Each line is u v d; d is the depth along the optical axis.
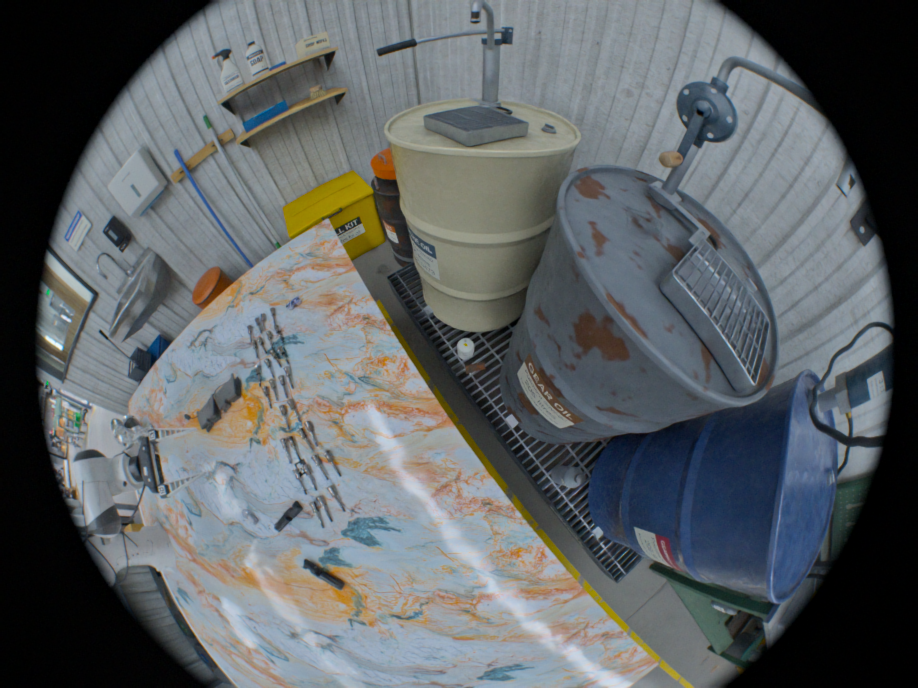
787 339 0.375
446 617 0.302
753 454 0.260
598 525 0.839
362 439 0.449
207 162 0.714
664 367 0.255
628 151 0.602
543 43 0.460
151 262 0.722
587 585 0.835
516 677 0.215
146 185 0.415
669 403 0.307
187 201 0.767
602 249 0.341
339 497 0.401
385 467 0.428
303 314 0.564
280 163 1.090
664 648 0.474
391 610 0.304
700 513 0.335
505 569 0.347
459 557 0.360
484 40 0.394
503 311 1.114
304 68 0.657
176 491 0.233
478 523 0.387
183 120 0.388
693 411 0.298
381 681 0.200
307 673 0.171
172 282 1.003
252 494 0.384
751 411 0.333
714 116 0.173
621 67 0.373
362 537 0.370
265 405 0.470
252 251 1.421
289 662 0.178
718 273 0.322
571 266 0.347
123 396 0.929
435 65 0.916
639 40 0.242
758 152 0.222
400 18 0.617
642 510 0.554
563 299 0.398
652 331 0.285
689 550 0.325
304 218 1.221
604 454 0.968
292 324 0.553
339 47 0.647
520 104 0.650
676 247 0.356
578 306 0.359
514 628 0.285
